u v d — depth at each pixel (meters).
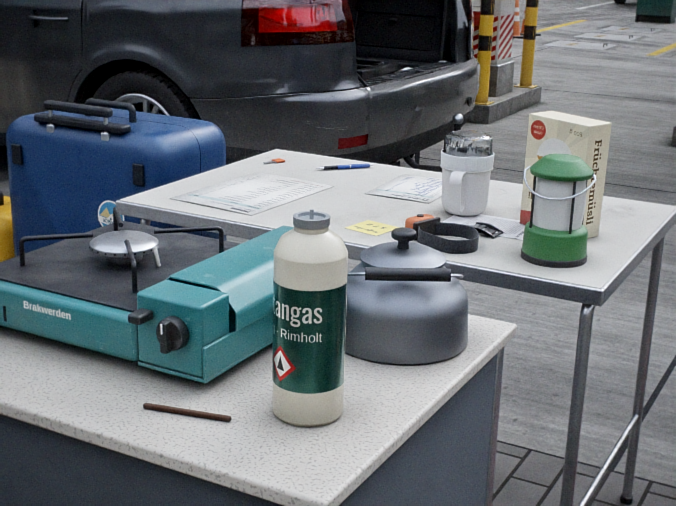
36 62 4.607
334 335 0.946
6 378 1.052
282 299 0.936
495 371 1.230
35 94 4.676
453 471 1.154
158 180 2.396
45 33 4.541
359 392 1.043
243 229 1.974
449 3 5.176
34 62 4.613
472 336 1.193
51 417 0.976
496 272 1.744
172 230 1.225
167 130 2.454
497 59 7.178
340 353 0.960
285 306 0.936
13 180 2.606
